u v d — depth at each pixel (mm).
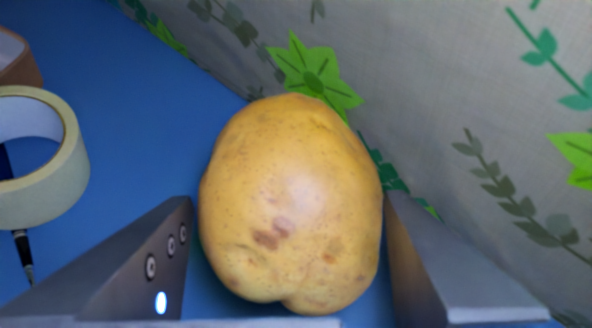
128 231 156
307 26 322
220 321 97
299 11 317
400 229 158
